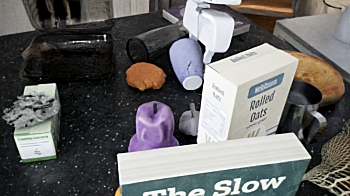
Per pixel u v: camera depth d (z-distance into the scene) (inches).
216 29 27.59
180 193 11.65
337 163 23.69
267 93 20.83
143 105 22.78
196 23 31.41
